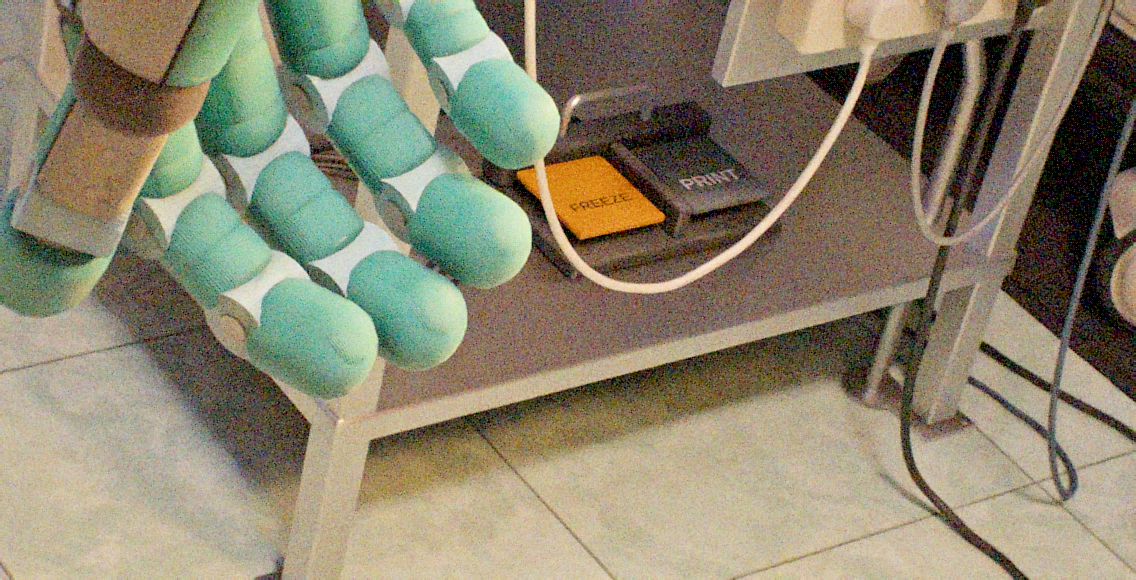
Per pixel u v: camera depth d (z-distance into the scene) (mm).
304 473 1865
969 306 2176
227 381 2106
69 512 1946
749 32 1852
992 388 2311
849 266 2098
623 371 1956
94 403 2051
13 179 2156
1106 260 2372
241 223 493
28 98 2108
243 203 503
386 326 492
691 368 2246
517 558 2005
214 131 496
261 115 497
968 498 2178
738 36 1848
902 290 2101
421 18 505
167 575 1913
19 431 2007
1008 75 2765
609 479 2104
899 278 2099
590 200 2036
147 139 447
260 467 2030
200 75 437
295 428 2076
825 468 2172
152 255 491
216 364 2120
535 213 2042
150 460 2011
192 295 492
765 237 2107
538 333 1942
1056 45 2048
